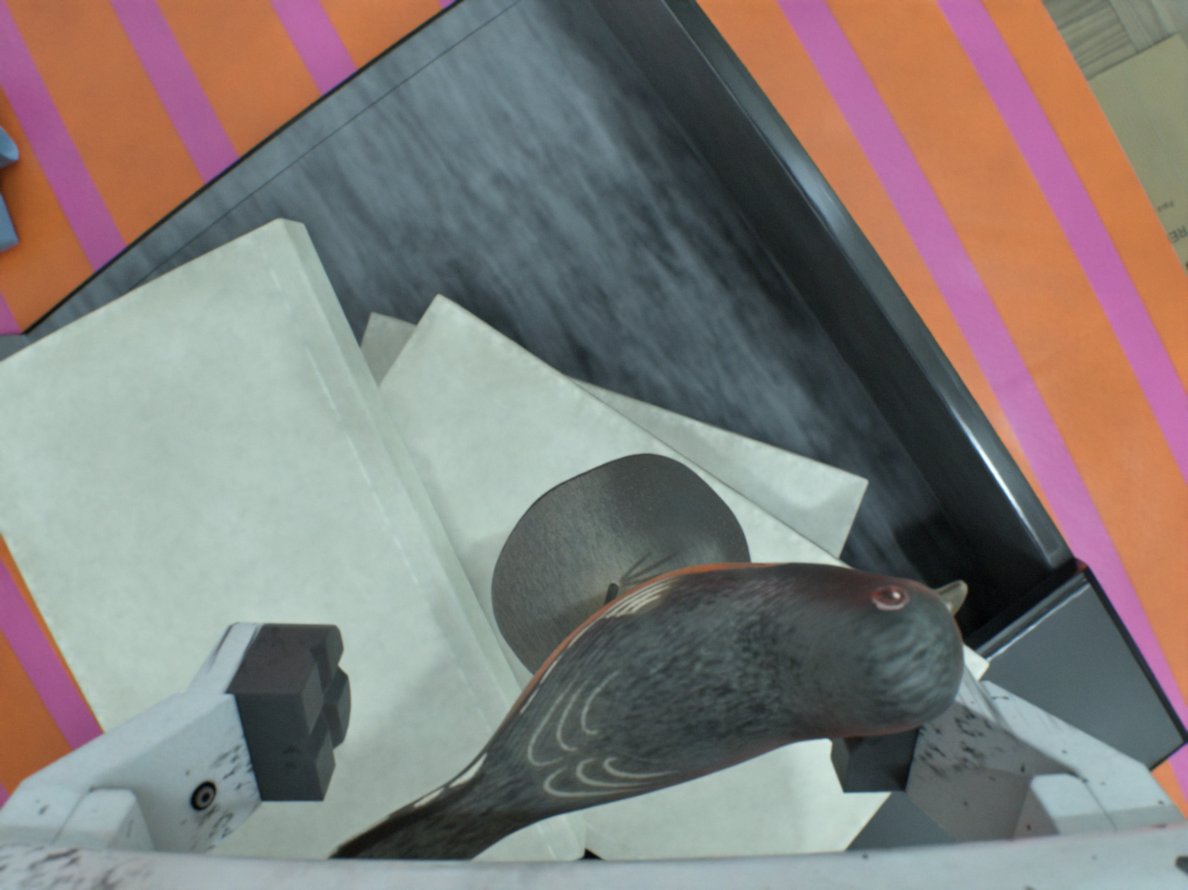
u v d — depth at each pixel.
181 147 0.301
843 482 0.277
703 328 0.297
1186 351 0.306
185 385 0.193
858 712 0.080
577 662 0.096
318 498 0.196
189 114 0.300
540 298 0.296
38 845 0.065
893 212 0.303
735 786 0.220
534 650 0.134
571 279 0.296
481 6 0.290
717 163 0.284
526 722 0.096
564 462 0.213
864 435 0.299
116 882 0.060
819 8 0.299
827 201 0.233
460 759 0.204
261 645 0.104
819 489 0.277
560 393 0.212
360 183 0.294
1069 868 0.061
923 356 0.236
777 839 0.222
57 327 0.296
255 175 0.293
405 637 0.200
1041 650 0.232
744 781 0.220
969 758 0.093
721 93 0.238
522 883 0.062
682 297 0.296
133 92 0.299
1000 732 0.088
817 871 0.063
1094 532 0.309
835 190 0.302
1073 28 1.055
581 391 0.212
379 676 0.202
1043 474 0.308
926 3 0.299
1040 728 0.087
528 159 0.293
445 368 0.212
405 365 0.212
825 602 0.084
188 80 0.299
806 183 0.233
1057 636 0.232
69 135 0.300
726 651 0.089
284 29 0.298
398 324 0.274
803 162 0.233
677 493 0.134
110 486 0.197
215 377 0.192
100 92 0.299
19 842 0.072
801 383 0.298
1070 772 0.081
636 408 0.275
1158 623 0.311
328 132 0.292
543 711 0.096
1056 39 0.299
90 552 0.200
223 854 0.212
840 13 0.299
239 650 0.103
